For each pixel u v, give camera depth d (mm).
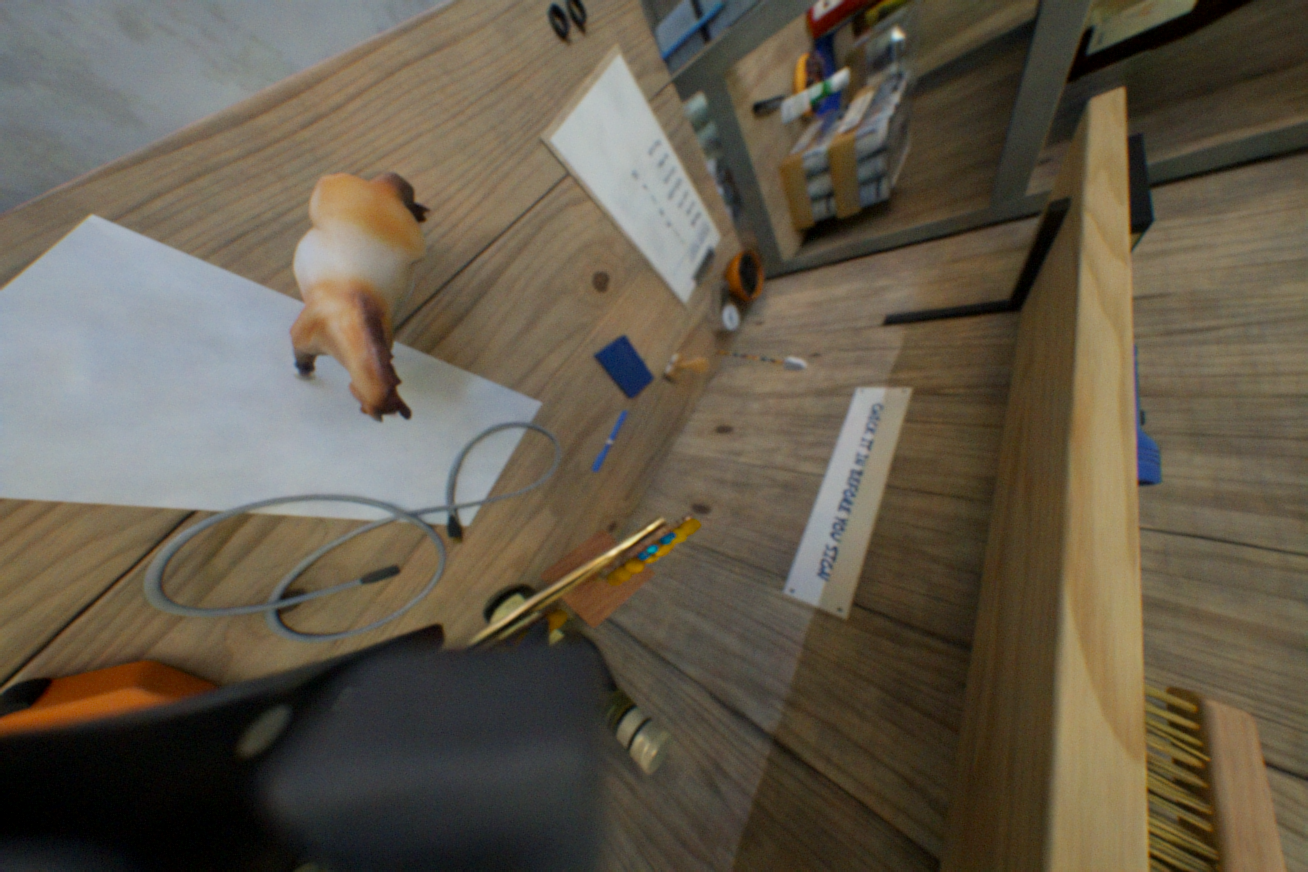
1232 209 383
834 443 466
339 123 232
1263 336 308
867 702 299
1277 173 381
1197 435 292
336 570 277
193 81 622
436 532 331
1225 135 439
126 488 195
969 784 215
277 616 252
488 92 295
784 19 405
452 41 270
